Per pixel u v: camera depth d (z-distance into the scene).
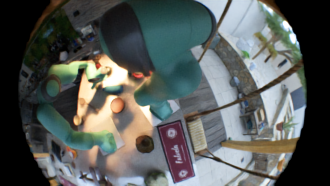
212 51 2.537
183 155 0.576
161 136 0.636
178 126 0.675
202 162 1.239
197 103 1.759
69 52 1.052
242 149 0.788
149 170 0.510
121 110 0.656
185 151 0.590
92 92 0.741
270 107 1.068
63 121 0.191
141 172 0.495
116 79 0.817
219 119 1.620
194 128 0.918
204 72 2.092
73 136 0.239
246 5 0.772
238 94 1.917
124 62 0.084
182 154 0.579
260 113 1.036
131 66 0.093
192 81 0.136
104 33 0.056
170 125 0.676
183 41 0.094
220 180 0.973
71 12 0.493
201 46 2.574
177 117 0.709
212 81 2.000
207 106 1.728
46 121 0.096
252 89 1.435
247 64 1.503
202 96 1.815
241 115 1.664
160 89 0.172
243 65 1.592
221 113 1.675
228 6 0.181
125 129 0.639
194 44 0.115
